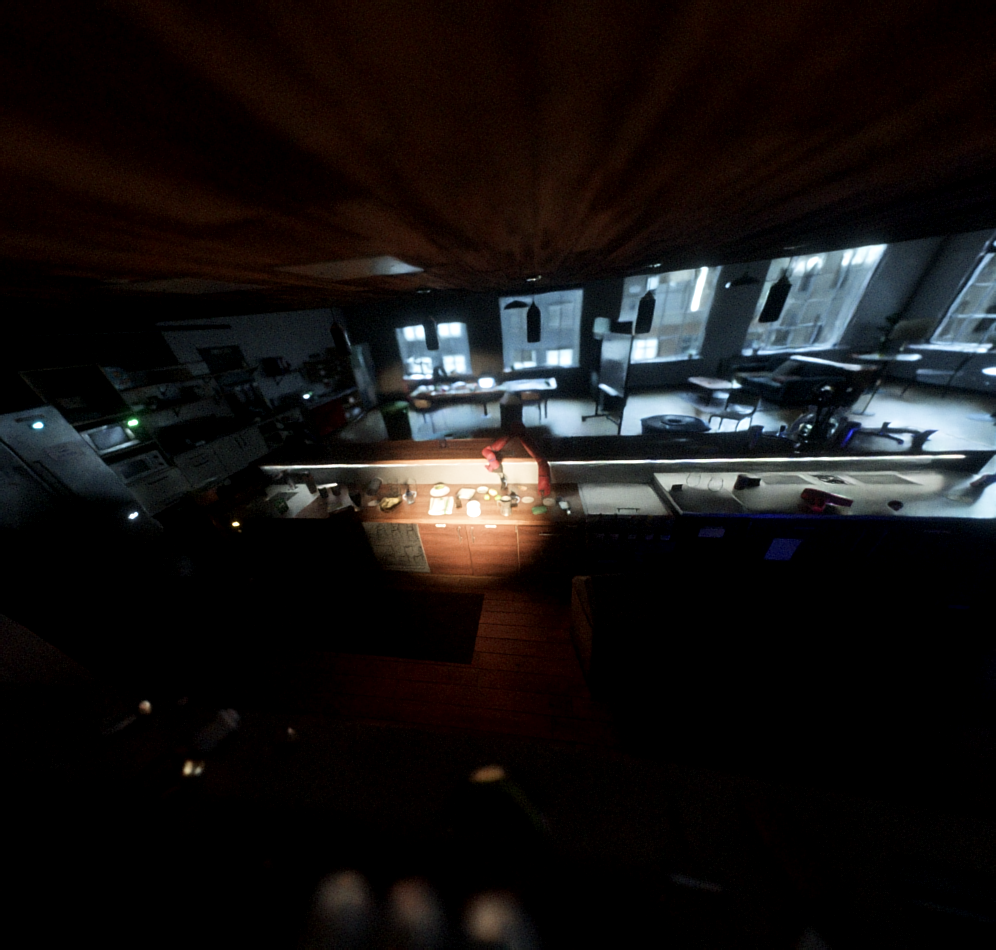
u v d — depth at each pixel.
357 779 1.018
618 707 1.828
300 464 2.950
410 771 1.022
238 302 2.541
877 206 1.333
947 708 1.750
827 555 2.100
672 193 0.834
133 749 1.157
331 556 3.025
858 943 0.735
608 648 1.724
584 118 0.468
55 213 0.670
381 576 2.906
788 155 0.690
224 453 4.526
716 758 1.611
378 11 0.289
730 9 0.326
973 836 0.856
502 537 2.427
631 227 1.153
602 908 0.315
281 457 3.098
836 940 0.738
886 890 0.789
